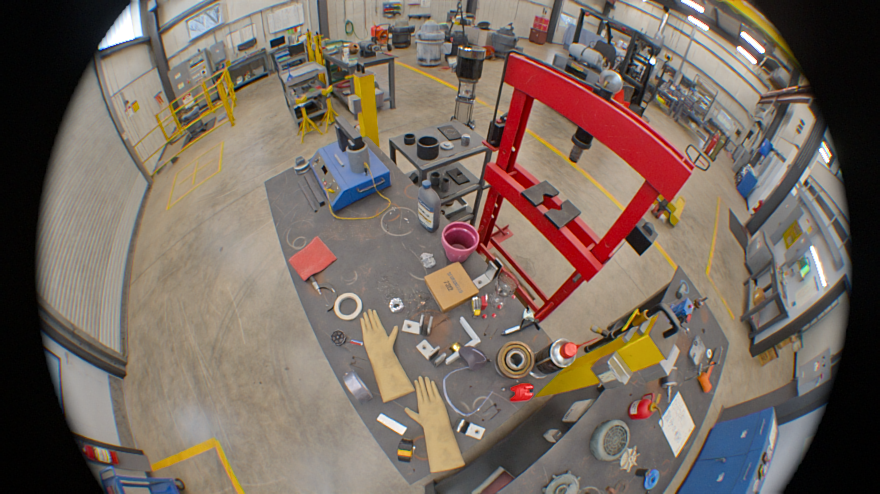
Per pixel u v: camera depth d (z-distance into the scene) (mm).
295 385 1525
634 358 601
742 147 6346
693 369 861
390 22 6350
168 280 1761
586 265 1183
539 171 2889
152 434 875
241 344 1606
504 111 3698
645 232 868
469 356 846
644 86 3283
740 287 2307
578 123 859
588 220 2542
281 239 1103
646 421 750
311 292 982
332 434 1385
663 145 606
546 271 2162
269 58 5016
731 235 2998
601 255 1133
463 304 1008
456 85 4188
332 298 967
